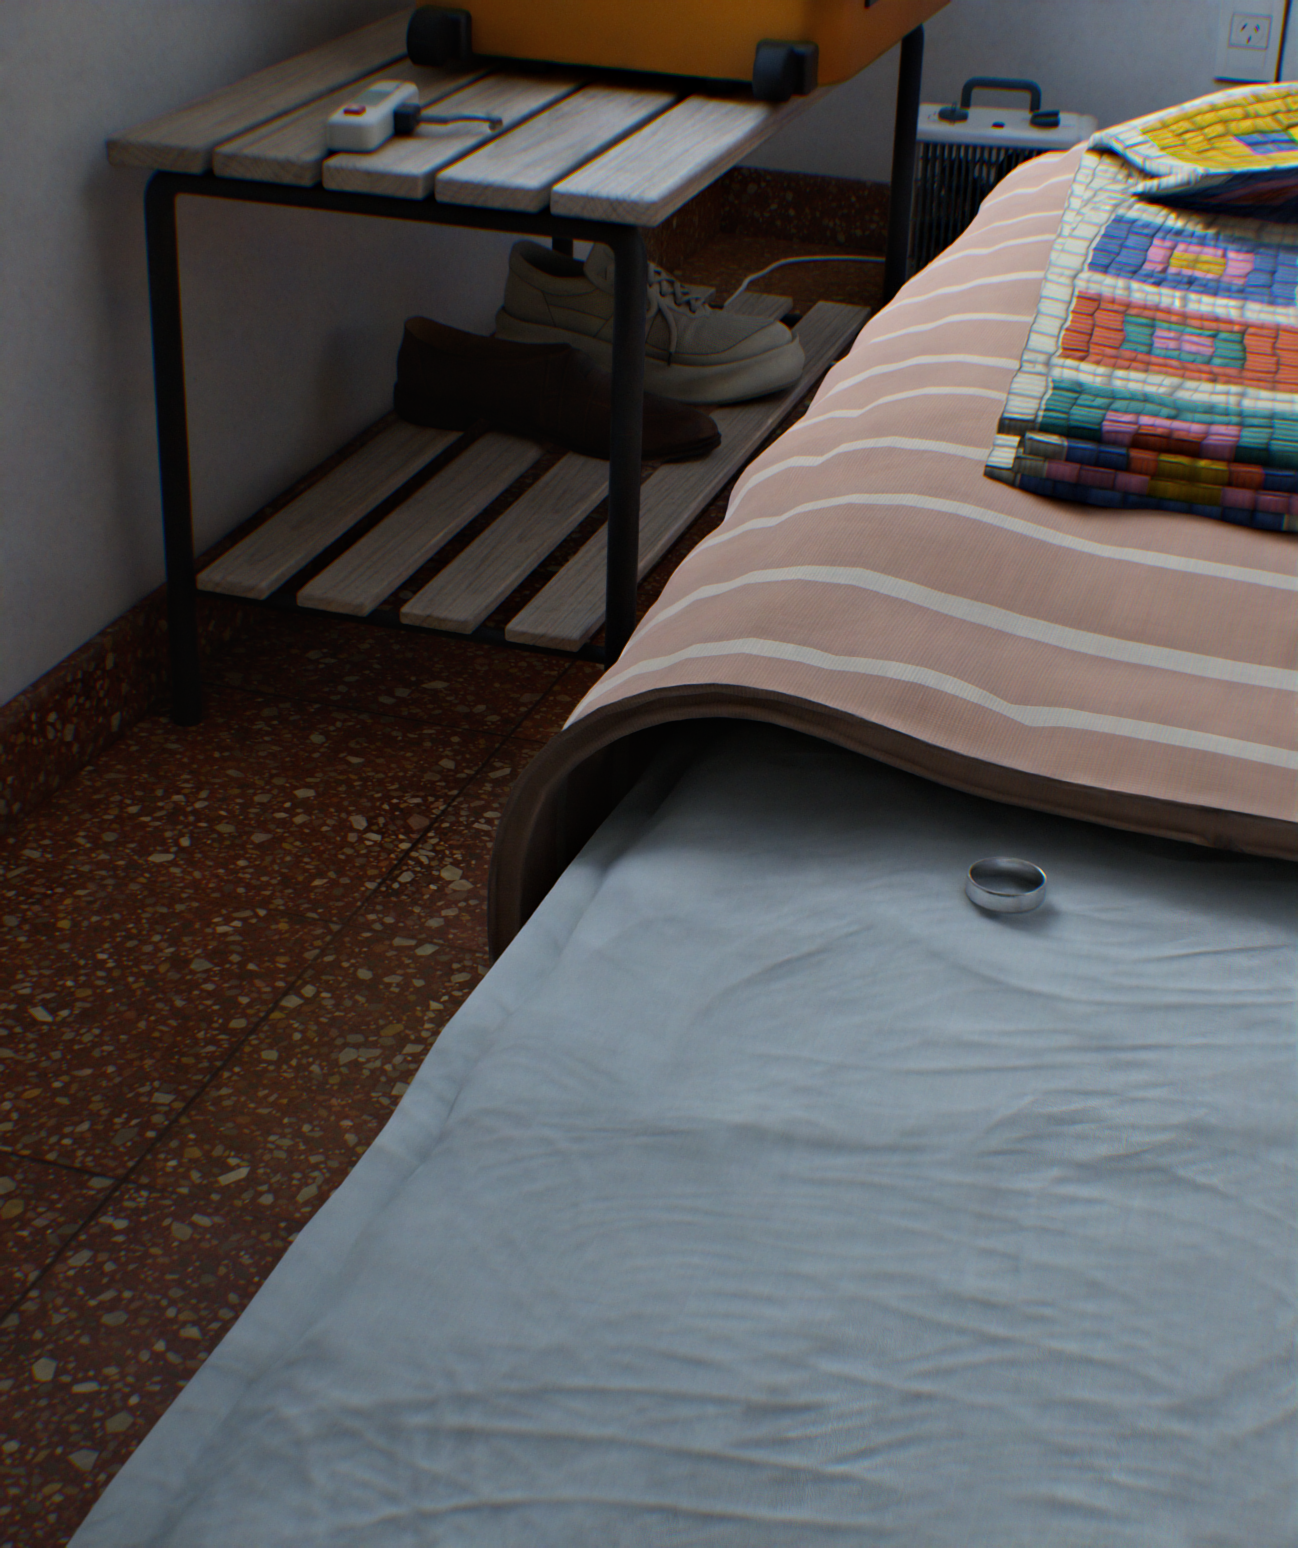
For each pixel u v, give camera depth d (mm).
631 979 679
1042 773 738
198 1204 1410
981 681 776
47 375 1743
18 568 1751
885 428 965
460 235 2433
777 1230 575
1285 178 1167
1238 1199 591
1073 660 806
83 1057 1535
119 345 1833
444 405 2152
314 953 1652
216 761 1891
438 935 1678
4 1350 1294
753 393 2231
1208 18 2970
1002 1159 601
